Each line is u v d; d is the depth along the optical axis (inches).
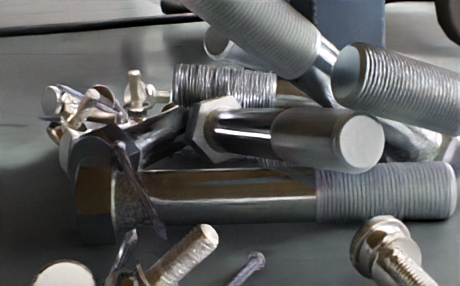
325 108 10.87
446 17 25.31
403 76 9.80
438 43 28.90
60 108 19.80
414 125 10.31
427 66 10.16
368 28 16.12
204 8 9.64
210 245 8.31
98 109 19.67
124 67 27.86
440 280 9.52
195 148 14.68
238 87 14.98
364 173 11.22
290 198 11.09
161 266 8.42
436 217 11.25
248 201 11.10
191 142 14.56
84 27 40.70
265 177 11.19
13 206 13.31
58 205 13.22
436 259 10.13
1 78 27.12
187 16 41.71
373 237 9.33
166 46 32.85
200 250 8.29
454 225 11.24
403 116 10.06
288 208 11.12
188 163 15.25
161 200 11.10
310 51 10.38
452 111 10.22
